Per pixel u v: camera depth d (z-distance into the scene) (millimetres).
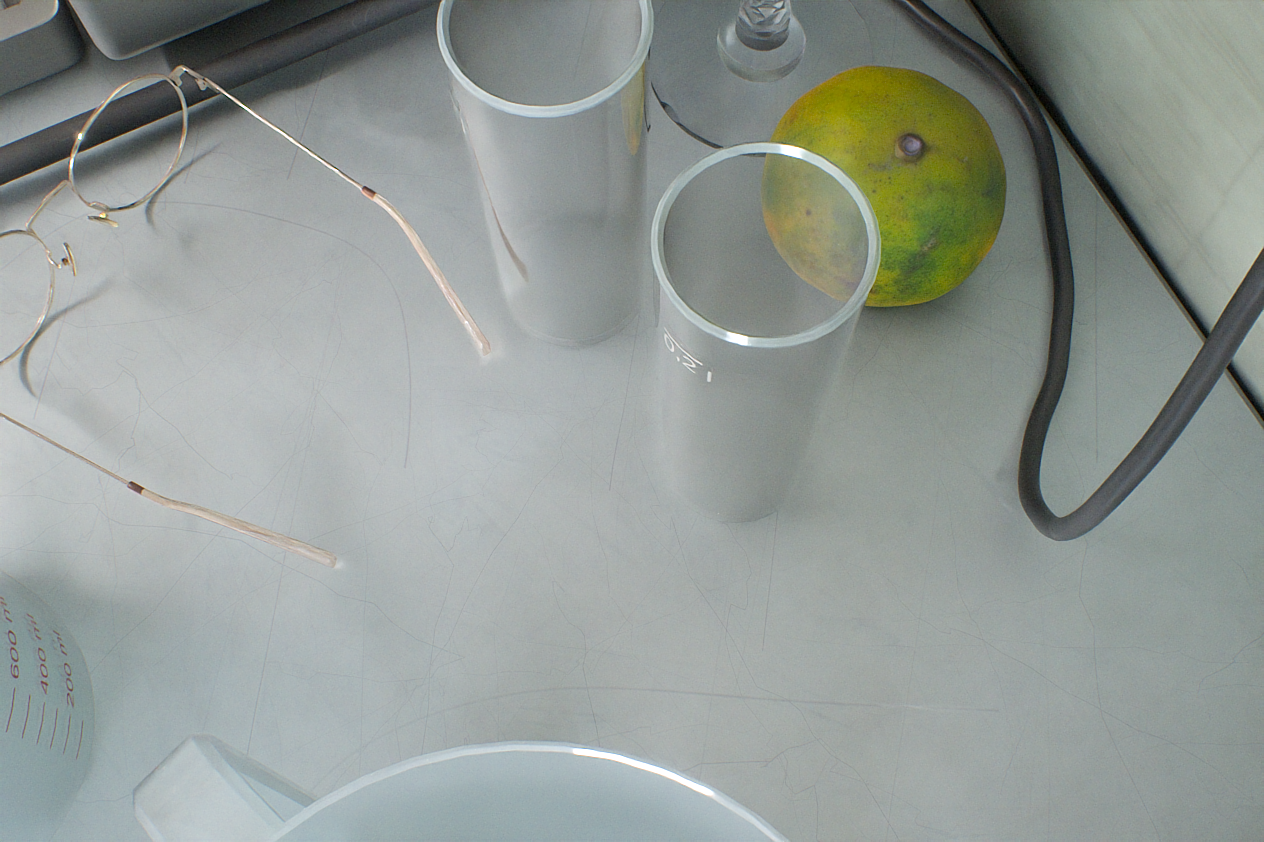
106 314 511
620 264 459
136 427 496
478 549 481
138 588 477
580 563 480
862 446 493
